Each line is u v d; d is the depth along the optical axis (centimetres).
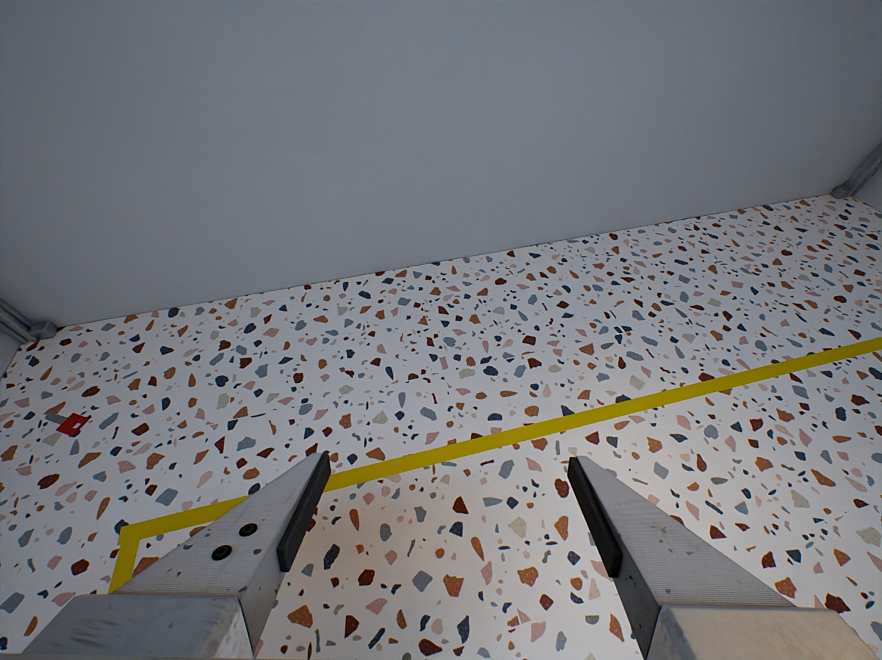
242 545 8.0
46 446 41.8
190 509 37.6
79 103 35.3
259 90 38.1
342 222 51.6
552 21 40.0
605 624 31.8
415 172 48.8
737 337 51.2
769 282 58.1
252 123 40.1
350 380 47.1
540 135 49.4
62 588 33.5
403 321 53.2
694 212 68.0
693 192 64.2
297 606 32.6
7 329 48.7
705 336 51.4
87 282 48.7
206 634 6.1
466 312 54.3
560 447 41.5
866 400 45.1
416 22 37.1
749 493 38.4
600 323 52.9
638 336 51.4
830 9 46.6
